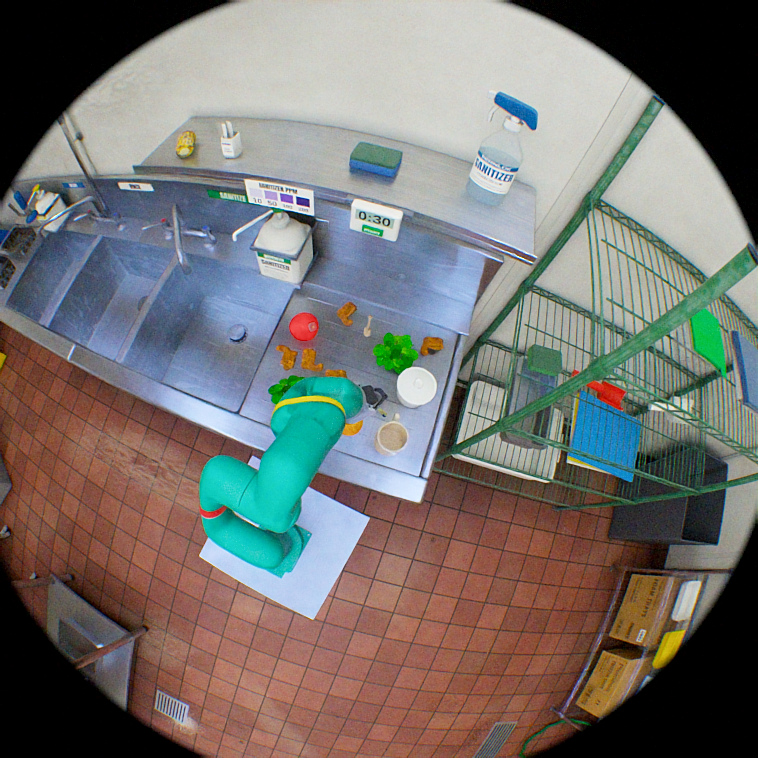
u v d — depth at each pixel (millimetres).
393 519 1826
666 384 1167
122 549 1603
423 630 1637
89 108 647
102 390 1878
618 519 1812
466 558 1783
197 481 1789
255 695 1409
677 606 1107
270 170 652
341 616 1636
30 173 963
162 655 1414
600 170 577
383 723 1404
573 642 1617
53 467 1678
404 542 1791
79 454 1736
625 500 1238
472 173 623
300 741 1306
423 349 1129
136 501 1707
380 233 647
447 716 1434
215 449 1853
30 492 1588
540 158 628
